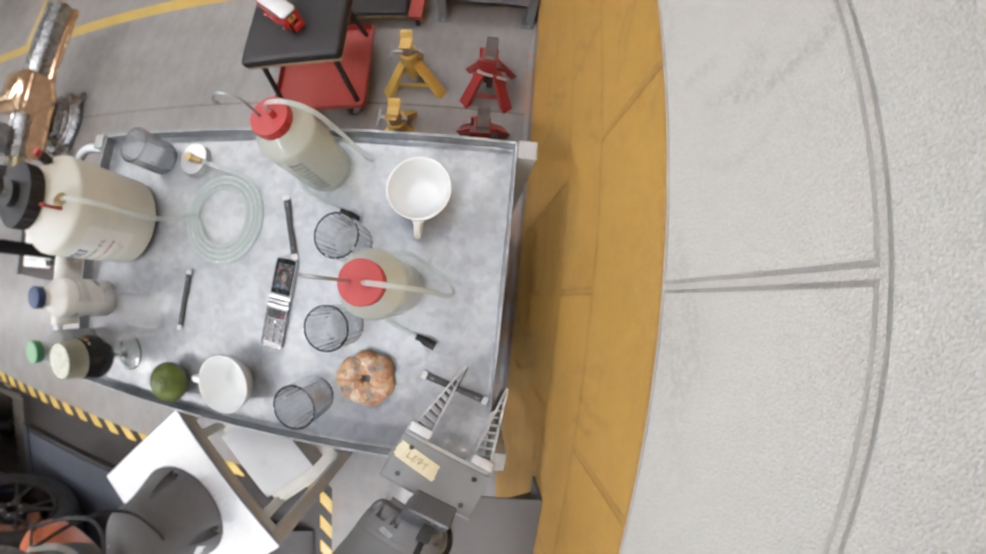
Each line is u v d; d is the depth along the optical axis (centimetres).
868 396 10.4
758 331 18.0
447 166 65.4
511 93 154.3
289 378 63.7
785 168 16.5
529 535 60.2
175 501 67.9
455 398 63.5
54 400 147.7
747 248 19.6
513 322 141.6
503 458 59.5
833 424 11.9
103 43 158.2
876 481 9.0
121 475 76.0
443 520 33.9
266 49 111.5
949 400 6.9
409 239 64.8
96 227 49.8
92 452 147.2
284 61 113.4
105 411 147.7
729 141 21.6
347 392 61.2
